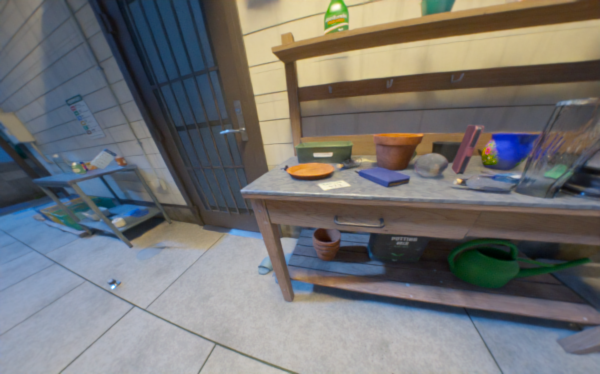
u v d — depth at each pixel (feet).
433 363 1.686
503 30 1.306
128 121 3.591
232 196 4.010
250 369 1.798
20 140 5.167
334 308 2.467
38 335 2.157
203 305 2.639
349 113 2.363
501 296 1.782
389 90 1.901
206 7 2.027
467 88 1.688
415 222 1.173
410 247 2.252
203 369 1.807
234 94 2.653
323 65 2.079
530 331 1.814
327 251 2.436
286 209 1.449
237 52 2.212
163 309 2.580
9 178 8.901
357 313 2.355
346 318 2.302
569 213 0.794
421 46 1.704
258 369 1.795
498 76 1.531
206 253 3.917
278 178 1.624
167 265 3.579
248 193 1.391
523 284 1.874
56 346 2.023
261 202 1.476
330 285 2.249
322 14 1.770
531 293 1.755
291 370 1.769
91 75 3.138
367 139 2.262
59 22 2.631
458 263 2.082
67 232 5.266
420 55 1.749
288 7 1.806
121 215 4.904
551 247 2.535
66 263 3.741
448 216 1.074
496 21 1.175
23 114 4.799
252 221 4.373
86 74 3.158
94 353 1.958
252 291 2.870
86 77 3.203
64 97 3.753
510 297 1.754
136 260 3.770
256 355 1.935
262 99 2.551
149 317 2.451
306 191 1.257
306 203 1.353
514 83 1.520
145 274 3.339
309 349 1.965
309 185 1.372
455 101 1.895
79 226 5.143
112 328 2.281
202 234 4.703
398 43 1.578
